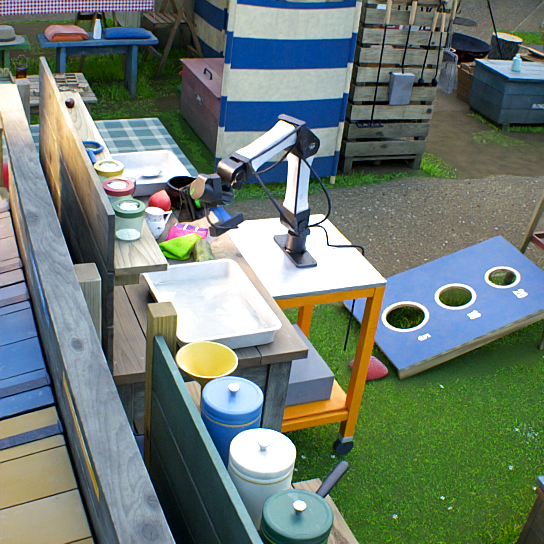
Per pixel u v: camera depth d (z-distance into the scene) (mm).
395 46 4858
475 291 3520
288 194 2446
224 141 4458
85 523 1295
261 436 1229
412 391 3184
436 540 2498
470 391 3216
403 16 4592
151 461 1594
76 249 2125
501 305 3416
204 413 1299
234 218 2296
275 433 1236
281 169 4650
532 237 3842
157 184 2706
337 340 3438
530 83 6057
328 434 2915
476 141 5848
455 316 3409
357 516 2569
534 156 5733
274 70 4322
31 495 1352
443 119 6201
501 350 3496
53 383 1608
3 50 5406
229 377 1346
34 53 6712
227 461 1319
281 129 2283
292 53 4310
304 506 1086
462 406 3126
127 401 1956
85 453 1262
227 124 4411
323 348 3384
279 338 2082
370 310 2510
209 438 1232
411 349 3290
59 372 1483
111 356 1847
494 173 5329
